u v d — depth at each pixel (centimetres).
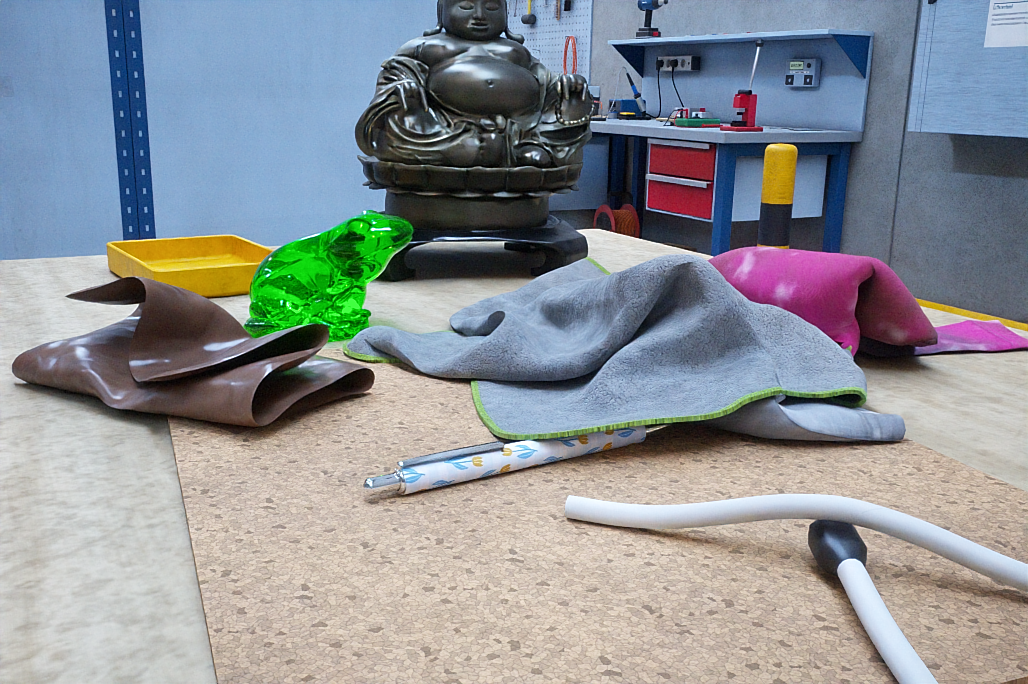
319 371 45.1
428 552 31.2
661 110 507.5
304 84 283.0
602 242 97.0
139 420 43.5
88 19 253.8
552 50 597.0
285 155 284.9
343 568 30.1
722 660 25.7
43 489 36.1
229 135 276.4
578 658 25.6
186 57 266.7
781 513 31.0
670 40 460.5
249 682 24.3
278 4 274.8
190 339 48.2
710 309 43.9
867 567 30.9
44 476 37.3
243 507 34.2
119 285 46.2
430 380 49.3
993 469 40.1
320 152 289.5
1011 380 52.8
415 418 43.7
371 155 77.3
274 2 274.2
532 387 47.8
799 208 402.7
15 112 250.8
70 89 255.4
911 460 40.1
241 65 273.8
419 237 75.3
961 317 67.6
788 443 41.6
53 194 259.0
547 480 37.1
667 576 30.0
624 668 25.2
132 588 29.2
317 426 42.4
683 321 44.8
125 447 40.3
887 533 30.1
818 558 30.1
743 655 25.9
